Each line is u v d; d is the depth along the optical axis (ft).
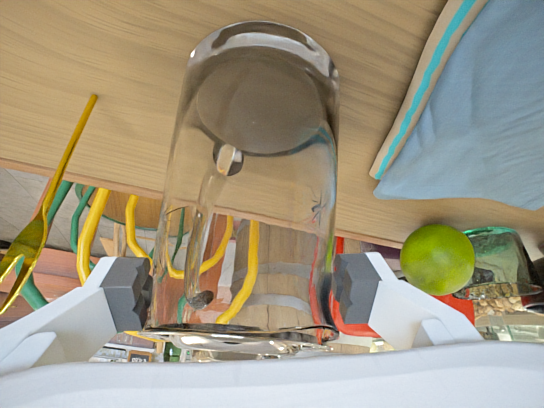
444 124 0.553
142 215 3.472
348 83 0.539
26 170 0.868
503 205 0.882
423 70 0.474
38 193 6.455
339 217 1.024
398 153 0.665
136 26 0.457
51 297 3.391
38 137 0.722
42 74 0.552
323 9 0.422
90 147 0.751
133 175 0.862
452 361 0.178
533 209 0.817
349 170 0.777
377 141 0.672
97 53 0.503
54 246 9.977
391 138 0.623
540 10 0.393
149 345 9.690
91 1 0.431
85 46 0.492
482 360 0.179
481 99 0.507
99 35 0.473
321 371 0.173
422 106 0.536
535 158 0.640
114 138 0.715
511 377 0.171
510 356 0.184
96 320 0.266
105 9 0.437
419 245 0.928
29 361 0.195
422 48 0.463
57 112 0.639
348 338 3.469
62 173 0.507
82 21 0.457
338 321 2.530
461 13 0.389
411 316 0.269
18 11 0.466
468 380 0.166
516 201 0.802
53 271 2.802
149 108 0.622
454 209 0.926
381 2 0.406
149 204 3.208
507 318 4.165
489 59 0.437
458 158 0.659
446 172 0.706
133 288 0.277
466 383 0.165
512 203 0.813
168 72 0.539
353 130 0.646
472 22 0.402
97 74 0.544
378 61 0.494
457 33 0.412
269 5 0.422
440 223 1.019
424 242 0.920
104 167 0.832
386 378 0.167
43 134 0.710
